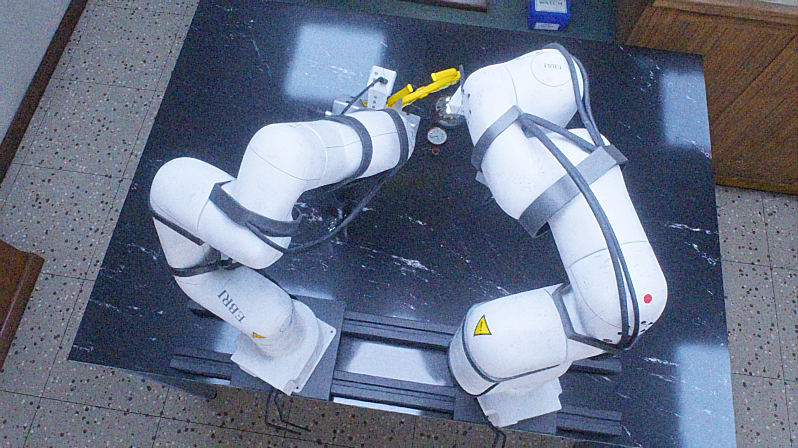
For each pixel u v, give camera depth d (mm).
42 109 2224
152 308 1090
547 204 521
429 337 1036
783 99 1589
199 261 759
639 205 1193
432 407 988
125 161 2137
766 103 1608
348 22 1377
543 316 557
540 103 565
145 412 1781
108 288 1104
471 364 593
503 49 1352
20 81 2125
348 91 1297
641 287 480
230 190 616
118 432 1756
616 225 502
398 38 1360
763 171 1936
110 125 2199
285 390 937
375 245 1148
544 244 1155
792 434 1782
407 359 1059
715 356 1069
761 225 2071
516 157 531
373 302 1101
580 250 510
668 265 1141
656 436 1011
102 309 1087
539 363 561
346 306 1097
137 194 1186
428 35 1365
